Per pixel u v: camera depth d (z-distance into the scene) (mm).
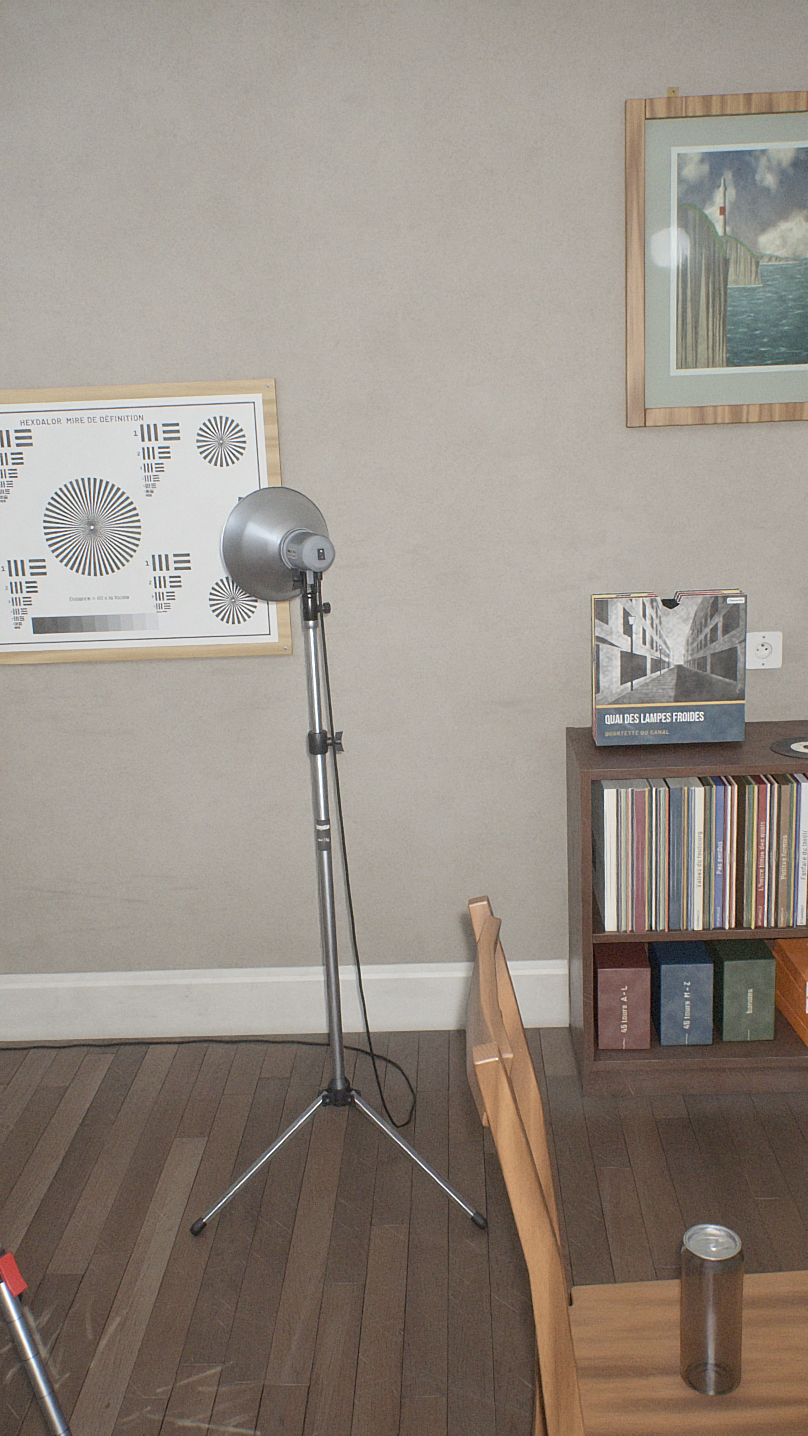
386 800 3103
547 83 2721
